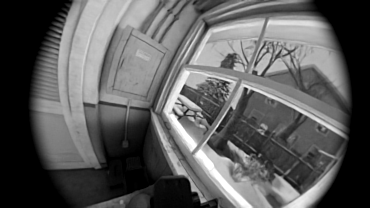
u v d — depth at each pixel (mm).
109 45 264
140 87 476
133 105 577
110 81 324
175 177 68
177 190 55
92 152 355
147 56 401
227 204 141
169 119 537
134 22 277
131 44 302
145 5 241
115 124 520
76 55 134
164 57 478
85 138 294
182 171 265
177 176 74
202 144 295
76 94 197
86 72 212
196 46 524
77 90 196
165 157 415
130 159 698
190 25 497
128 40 280
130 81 410
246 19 239
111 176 429
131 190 474
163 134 440
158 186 54
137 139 770
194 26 460
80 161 281
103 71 312
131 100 546
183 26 474
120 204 108
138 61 382
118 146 621
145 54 386
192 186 212
